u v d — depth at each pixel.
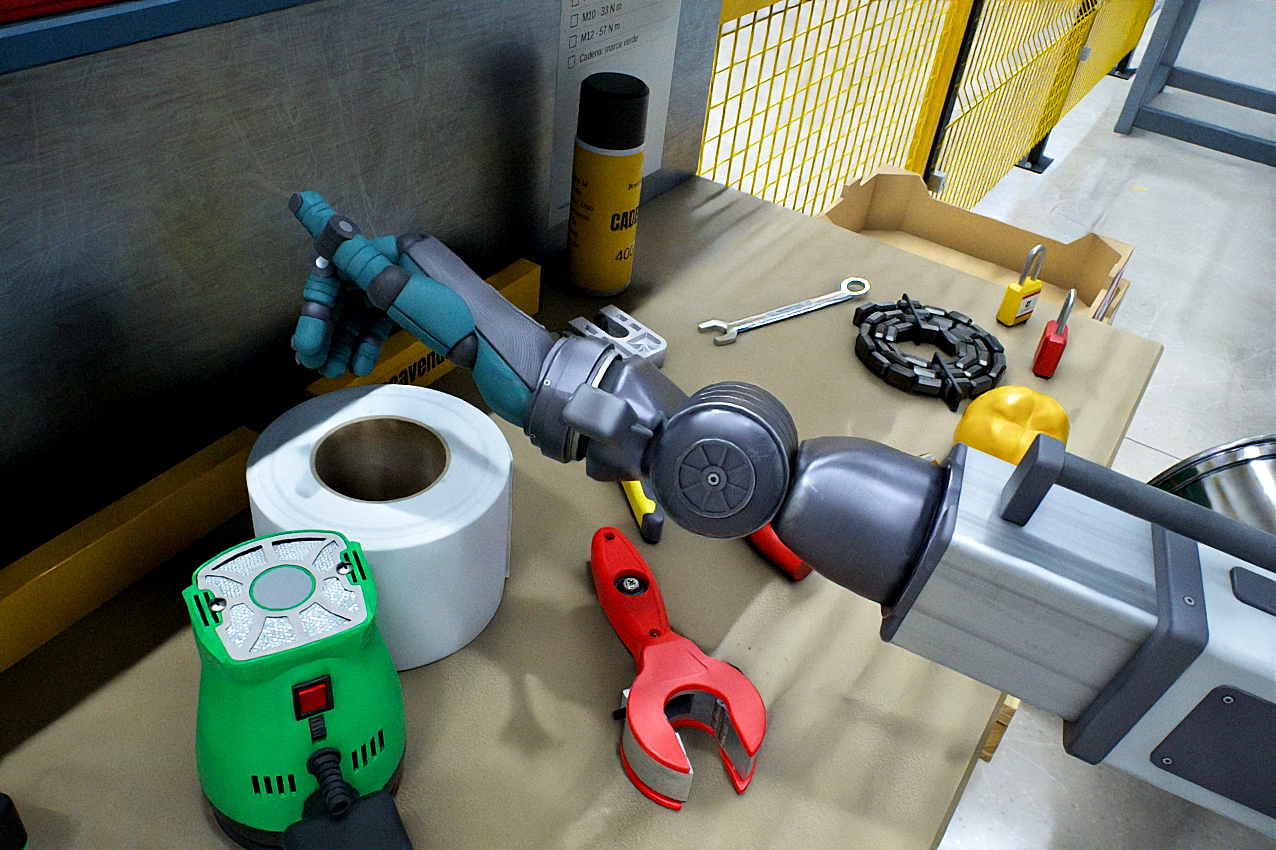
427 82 0.796
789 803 0.584
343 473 0.662
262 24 0.649
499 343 0.499
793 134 3.849
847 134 1.966
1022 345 1.016
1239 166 4.076
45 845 0.522
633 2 0.991
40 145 0.561
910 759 0.616
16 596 0.586
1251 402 2.684
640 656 0.625
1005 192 3.620
